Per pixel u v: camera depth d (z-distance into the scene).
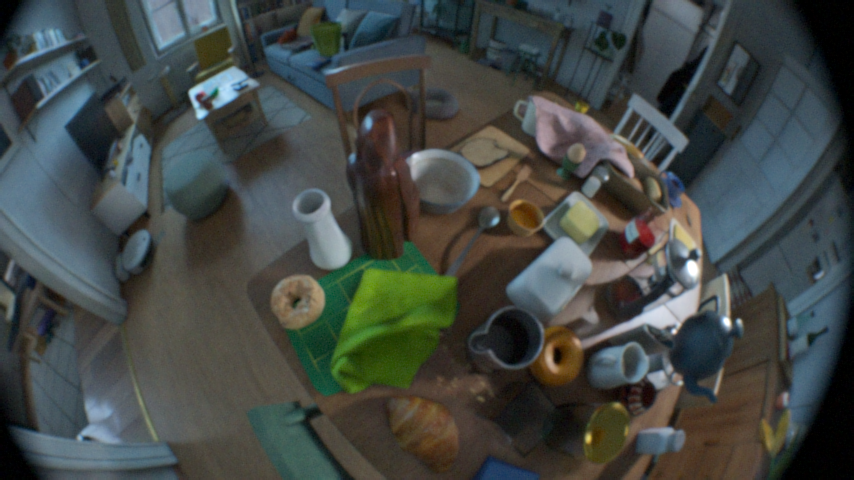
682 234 0.484
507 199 0.533
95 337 0.752
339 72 0.688
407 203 0.355
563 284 0.362
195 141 1.878
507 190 0.548
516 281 0.391
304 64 1.672
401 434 0.258
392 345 0.355
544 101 0.620
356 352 0.342
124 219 1.139
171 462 0.494
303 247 0.454
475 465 0.256
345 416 0.298
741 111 0.829
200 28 2.022
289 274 0.422
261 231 1.338
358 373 0.313
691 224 0.524
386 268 0.434
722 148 1.096
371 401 0.314
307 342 0.356
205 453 0.621
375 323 0.372
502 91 2.385
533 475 0.224
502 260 0.450
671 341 0.250
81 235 0.713
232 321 1.035
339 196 1.492
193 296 1.079
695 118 1.369
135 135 1.517
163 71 1.767
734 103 0.874
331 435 0.796
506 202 0.528
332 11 2.063
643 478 0.463
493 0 2.258
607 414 0.194
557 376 0.299
